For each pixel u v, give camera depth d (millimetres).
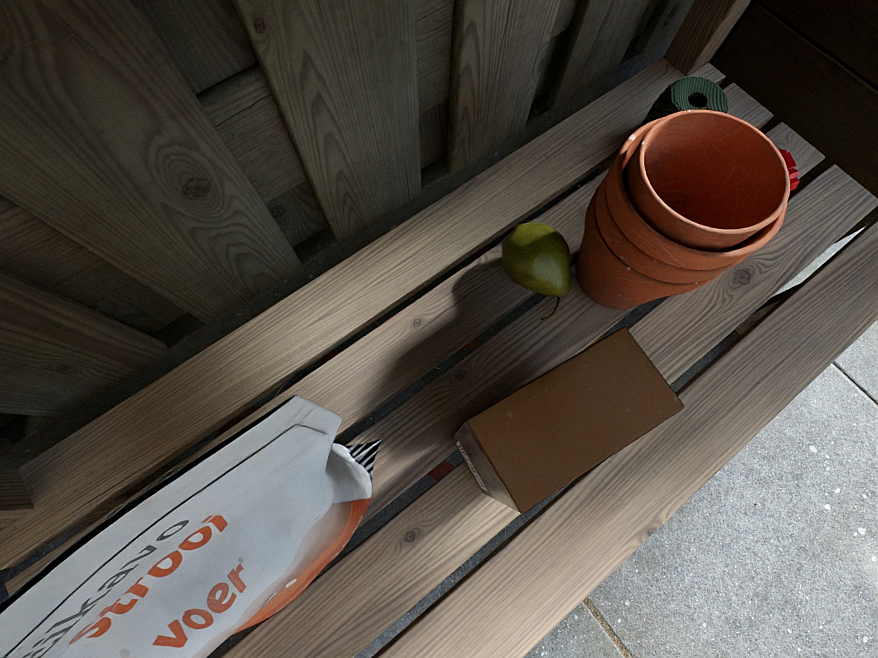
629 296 393
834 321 451
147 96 257
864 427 694
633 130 527
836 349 442
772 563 630
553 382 254
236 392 419
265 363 429
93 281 359
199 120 289
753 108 540
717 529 644
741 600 615
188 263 388
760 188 319
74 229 295
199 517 183
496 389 424
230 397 418
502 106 505
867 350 735
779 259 474
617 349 261
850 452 681
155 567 193
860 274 469
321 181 412
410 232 478
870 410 703
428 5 350
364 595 366
